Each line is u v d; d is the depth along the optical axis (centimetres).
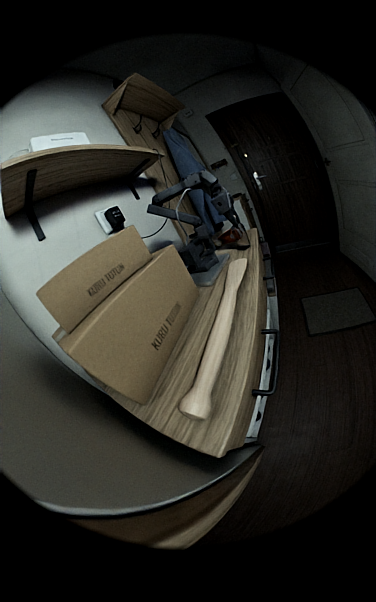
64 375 15.6
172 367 18.9
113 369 13.1
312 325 78.8
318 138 46.1
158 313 20.6
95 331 12.6
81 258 15.1
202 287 33.5
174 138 58.3
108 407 17.3
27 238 19.9
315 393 46.2
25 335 13.0
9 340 6.6
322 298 88.3
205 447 8.4
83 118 23.2
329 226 121.0
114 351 13.8
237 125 93.9
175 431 10.9
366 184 29.8
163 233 61.3
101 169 29.2
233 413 10.5
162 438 15.0
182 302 25.9
